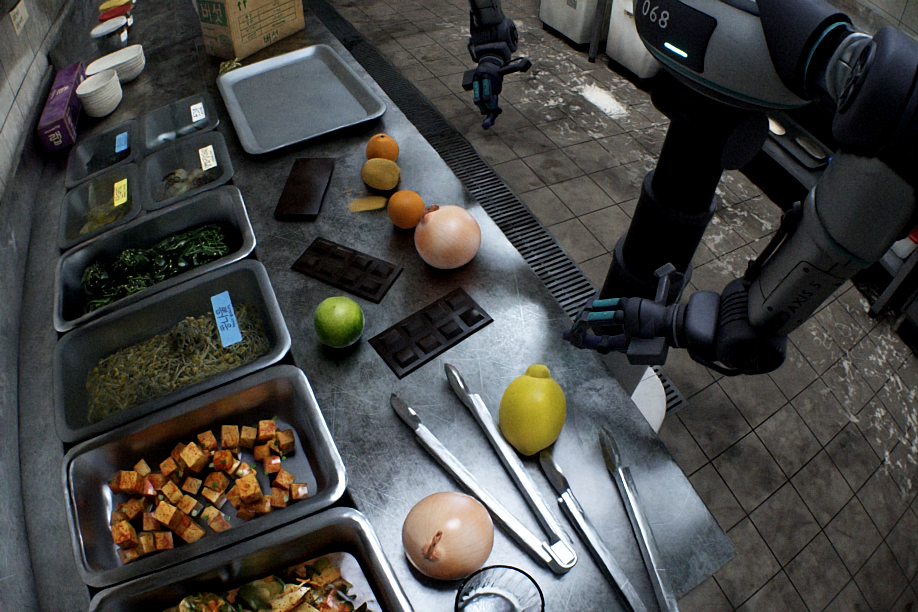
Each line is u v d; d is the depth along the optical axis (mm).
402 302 649
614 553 476
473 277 675
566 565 442
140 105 953
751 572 1218
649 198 717
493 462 533
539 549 456
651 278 803
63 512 462
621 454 539
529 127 2359
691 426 1493
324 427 546
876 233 233
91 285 683
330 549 519
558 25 2909
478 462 532
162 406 549
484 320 632
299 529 480
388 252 697
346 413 560
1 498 414
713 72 467
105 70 919
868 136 210
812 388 1571
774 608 1148
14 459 477
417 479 520
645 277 807
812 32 367
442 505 433
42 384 555
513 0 3426
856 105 205
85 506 487
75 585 416
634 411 569
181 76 1021
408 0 3368
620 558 473
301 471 579
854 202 234
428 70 2674
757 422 1498
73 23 1167
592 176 2160
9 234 631
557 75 2696
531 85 2608
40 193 788
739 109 548
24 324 610
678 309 430
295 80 973
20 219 686
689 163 640
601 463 533
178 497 524
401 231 721
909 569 1153
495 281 673
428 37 2949
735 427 1489
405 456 534
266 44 1082
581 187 2112
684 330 422
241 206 744
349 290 654
